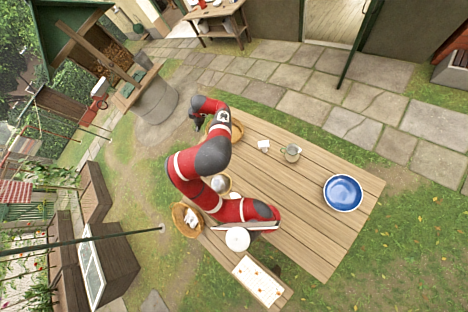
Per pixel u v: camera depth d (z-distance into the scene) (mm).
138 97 2197
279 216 907
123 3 4050
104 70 4500
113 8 4912
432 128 1252
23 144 3446
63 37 1227
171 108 2805
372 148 1430
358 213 756
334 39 2065
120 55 4635
